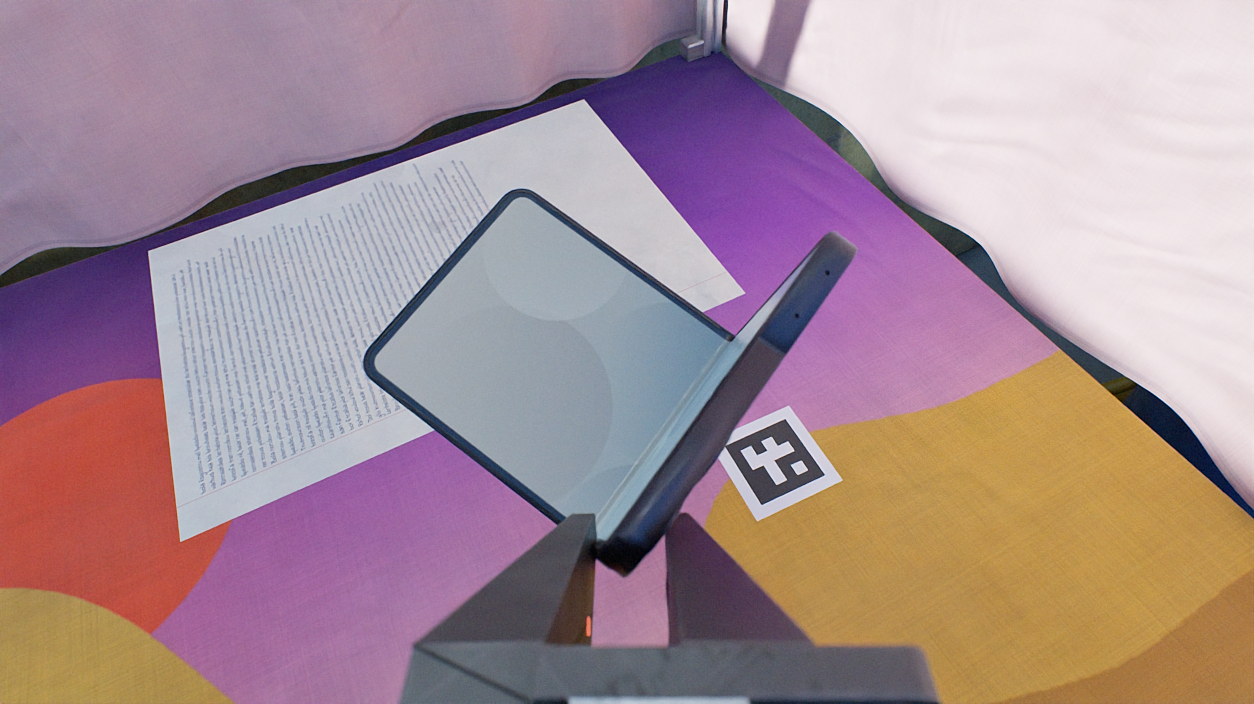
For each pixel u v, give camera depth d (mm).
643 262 566
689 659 93
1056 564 403
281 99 618
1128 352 462
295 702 386
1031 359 487
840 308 525
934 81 509
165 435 497
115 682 398
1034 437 451
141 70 555
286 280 581
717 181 620
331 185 652
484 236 299
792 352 504
